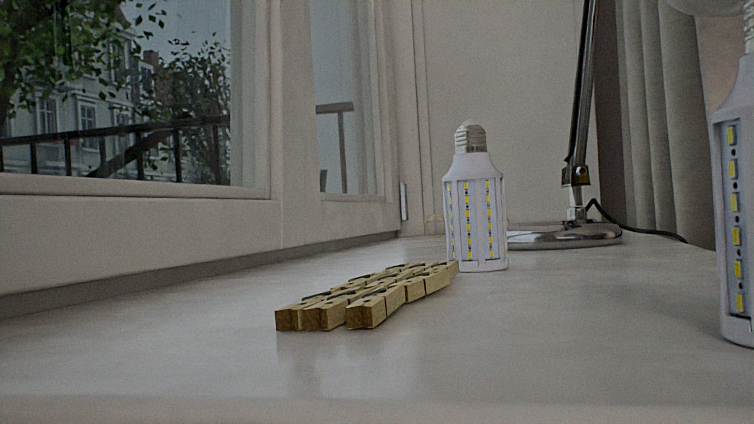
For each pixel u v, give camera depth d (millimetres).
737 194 216
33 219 408
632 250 658
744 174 209
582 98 790
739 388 169
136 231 509
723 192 224
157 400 194
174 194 585
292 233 814
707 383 175
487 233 524
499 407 168
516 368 204
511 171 1401
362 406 177
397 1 1444
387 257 771
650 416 157
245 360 239
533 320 288
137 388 207
